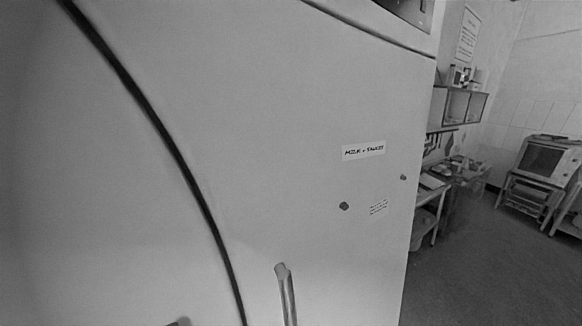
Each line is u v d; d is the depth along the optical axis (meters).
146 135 0.263
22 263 0.258
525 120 2.938
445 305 1.573
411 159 0.695
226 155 0.310
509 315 1.594
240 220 0.355
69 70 0.230
